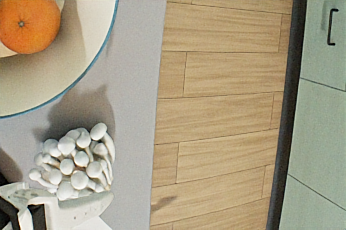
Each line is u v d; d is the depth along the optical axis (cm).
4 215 13.4
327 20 122.1
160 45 38.8
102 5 30.4
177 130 119.2
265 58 140.7
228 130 131.4
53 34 28.2
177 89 119.0
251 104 137.3
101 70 35.1
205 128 125.6
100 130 31.2
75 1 31.7
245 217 137.6
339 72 114.3
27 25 26.6
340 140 109.7
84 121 34.0
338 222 103.8
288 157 141.8
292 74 146.5
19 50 26.8
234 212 134.2
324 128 116.8
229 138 131.8
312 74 125.6
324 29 122.9
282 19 145.3
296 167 126.2
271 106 143.3
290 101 145.5
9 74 27.8
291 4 148.0
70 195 27.6
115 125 35.9
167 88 116.9
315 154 118.6
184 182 121.0
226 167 131.3
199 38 123.5
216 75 127.8
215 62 127.4
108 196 23.1
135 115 37.2
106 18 30.0
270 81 142.6
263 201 142.9
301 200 120.9
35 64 29.2
